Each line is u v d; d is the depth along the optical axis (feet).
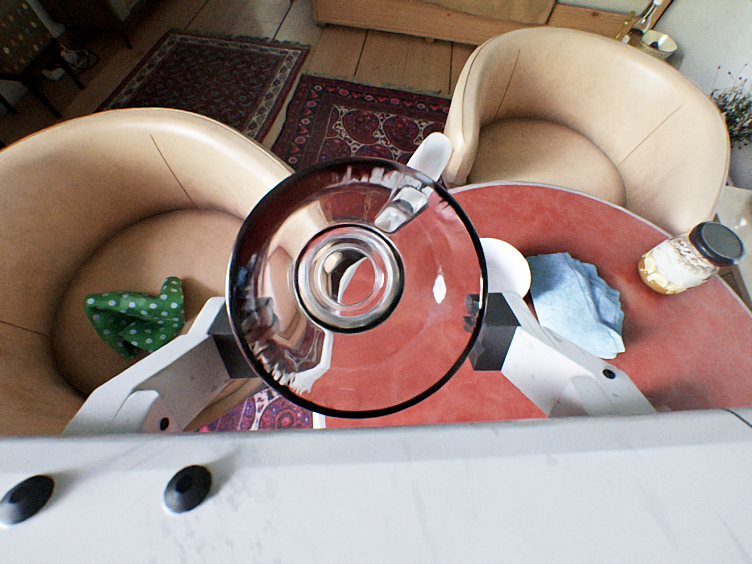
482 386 1.447
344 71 6.007
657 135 2.895
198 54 5.945
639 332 1.611
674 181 2.519
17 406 1.535
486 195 1.940
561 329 1.477
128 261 2.492
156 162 2.317
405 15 6.211
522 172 3.194
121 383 0.211
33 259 2.127
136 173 2.345
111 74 5.593
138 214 2.627
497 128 3.464
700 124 2.551
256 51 6.081
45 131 1.992
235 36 6.302
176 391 0.239
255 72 5.795
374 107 5.581
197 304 2.395
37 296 2.171
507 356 0.287
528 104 3.437
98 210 2.387
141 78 5.559
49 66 5.313
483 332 0.273
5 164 1.875
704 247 1.417
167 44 6.032
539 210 1.916
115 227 2.573
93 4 5.147
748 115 3.492
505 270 1.606
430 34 6.448
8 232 1.962
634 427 0.165
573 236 1.848
